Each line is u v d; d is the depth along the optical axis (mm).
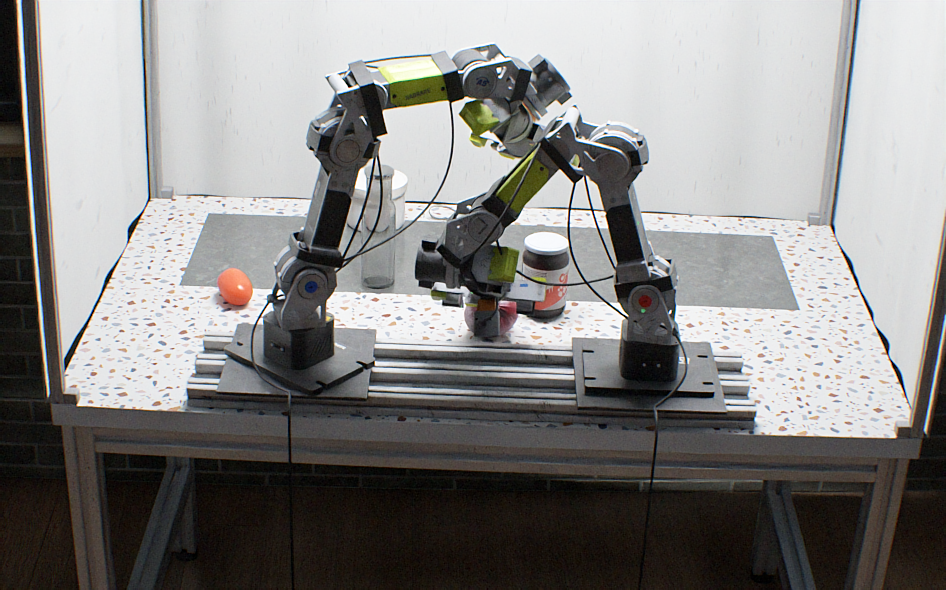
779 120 2816
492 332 2291
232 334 2360
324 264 2188
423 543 3278
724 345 2442
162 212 2833
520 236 2781
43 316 2159
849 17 2704
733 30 2745
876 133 2575
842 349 2441
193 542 3167
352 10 2748
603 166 2119
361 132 2121
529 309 2353
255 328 2258
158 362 2339
